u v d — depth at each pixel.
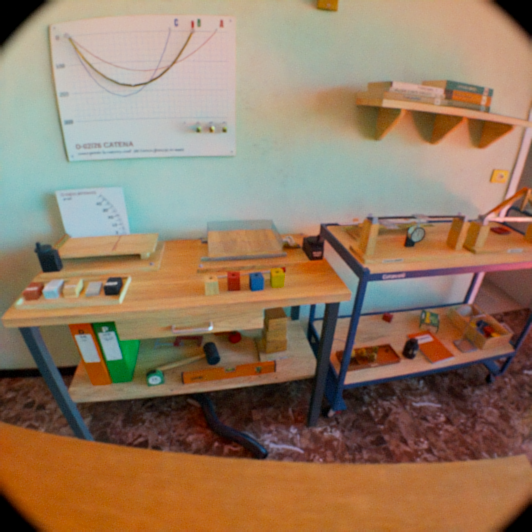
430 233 1.373
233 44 1.027
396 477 0.338
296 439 1.377
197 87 1.077
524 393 1.586
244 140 1.216
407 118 1.289
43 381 1.569
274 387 1.637
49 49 0.917
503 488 0.313
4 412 1.363
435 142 1.327
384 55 1.143
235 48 1.036
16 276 1.298
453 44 1.155
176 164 1.212
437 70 1.203
